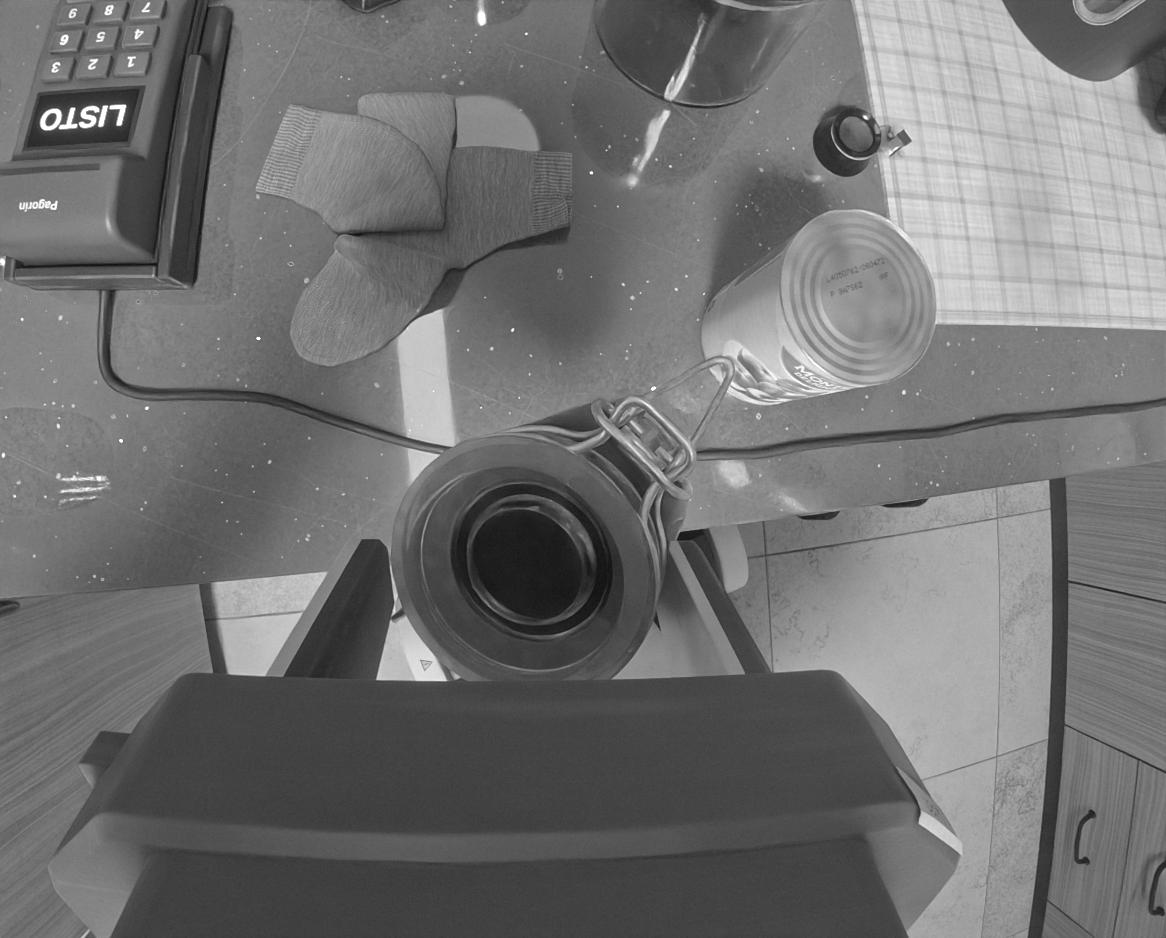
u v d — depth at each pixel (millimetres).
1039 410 361
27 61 275
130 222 242
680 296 328
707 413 142
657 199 325
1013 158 352
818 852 57
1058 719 1260
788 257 230
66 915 511
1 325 279
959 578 1242
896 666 1227
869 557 1211
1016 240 353
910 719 1236
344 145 298
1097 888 1058
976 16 348
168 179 268
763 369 273
